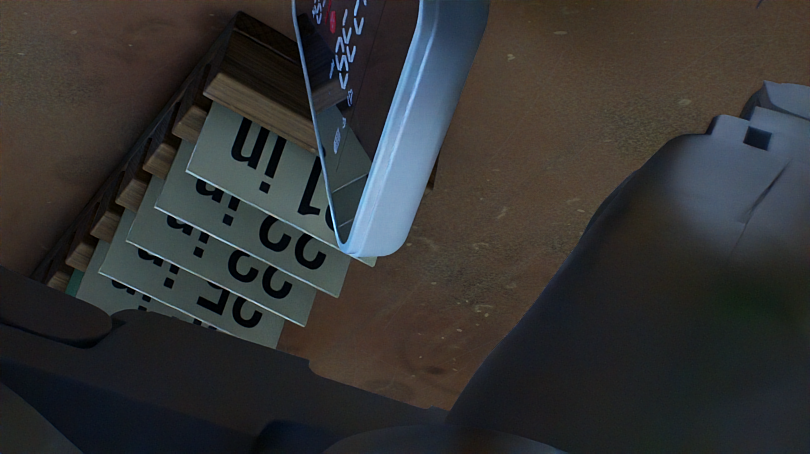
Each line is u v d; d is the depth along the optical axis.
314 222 0.409
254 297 0.439
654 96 0.408
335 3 0.338
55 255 0.497
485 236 0.469
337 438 0.147
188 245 0.433
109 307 0.459
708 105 0.407
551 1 0.387
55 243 0.510
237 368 0.156
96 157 0.469
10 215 0.501
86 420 0.145
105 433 0.145
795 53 0.388
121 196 0.440
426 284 0.494
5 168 0.481
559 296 0.146
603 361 0.136
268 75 0.401
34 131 0.464
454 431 0.118
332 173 0.345
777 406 0.133
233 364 0.157
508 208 0.456
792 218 0.158
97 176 0.477
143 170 0.436
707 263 0.146
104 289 0.460
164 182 0.414
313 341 0.533
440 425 0.120
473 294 0.494
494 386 0.136
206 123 0.402
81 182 0.481
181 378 0.150
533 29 0.395
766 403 0.133
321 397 0.154
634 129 0.419
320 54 0.354
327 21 0.347
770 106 0.229
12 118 0.461
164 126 0.427
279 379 0.156
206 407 0.146
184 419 0.143
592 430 0.128
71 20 0.422
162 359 0.154
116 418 0.145
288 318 0.443
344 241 0.335
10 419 0.107
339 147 0.338
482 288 0.491
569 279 0.148
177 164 0.417
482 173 0.445
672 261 0.147
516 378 0.136
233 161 0.402
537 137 0.428
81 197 0.487
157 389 0.147
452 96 0.291
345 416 0.151
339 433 0.147
